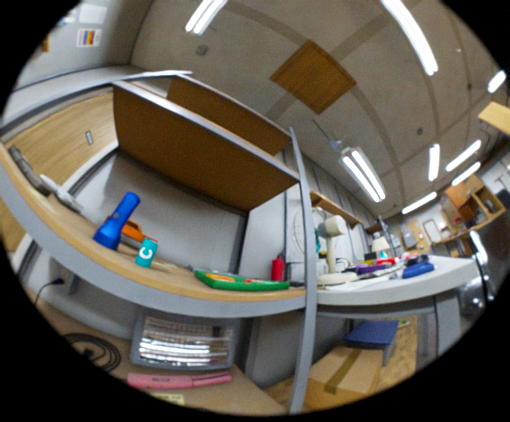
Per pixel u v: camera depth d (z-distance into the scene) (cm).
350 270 40.2
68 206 11.4
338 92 109.3
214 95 53.1
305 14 43.4
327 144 168.0
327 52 75.4
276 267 47.5
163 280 9.0
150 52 68.4
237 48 82.5
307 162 175.8
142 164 45.3
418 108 84.0
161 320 11.4
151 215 38.8
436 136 97.9
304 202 34.3
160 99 24.5
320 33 59.1
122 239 26.0
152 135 34.2
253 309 11.0
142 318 9.0
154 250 13.4
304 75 102.0
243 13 47.2
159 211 41.9
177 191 52.2
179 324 12.9
